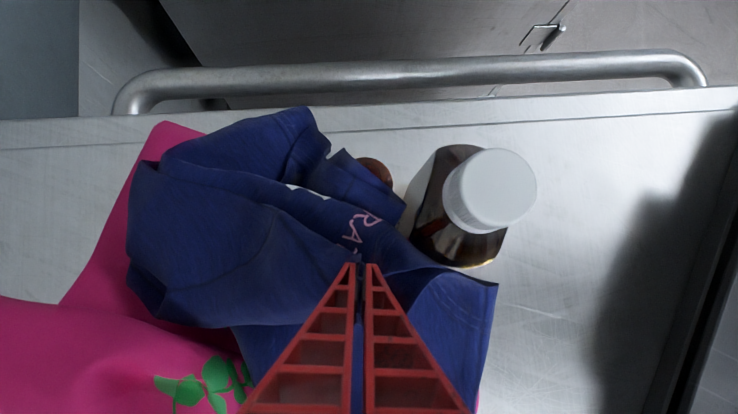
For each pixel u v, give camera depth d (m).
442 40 0.728
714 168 0.278
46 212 0.238
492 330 0.249
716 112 0.284
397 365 0.123
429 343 0.192
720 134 0.282
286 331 0.203
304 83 0.332
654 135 0.278
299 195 0.200
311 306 0.165
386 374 0.107
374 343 0.118
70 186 0.241
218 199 0.207
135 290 0.221
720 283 0.248
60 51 0.416
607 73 0.359
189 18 0.611
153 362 0.170
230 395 0.187
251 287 0.186
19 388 0.151
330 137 0.259
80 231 0.238
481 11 0.653
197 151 0.224
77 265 0.235
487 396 0.243
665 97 0.287
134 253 0.215
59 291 0.232
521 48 0.786
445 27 0.689
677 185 0.274
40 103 0.381
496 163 0.141
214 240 0.208
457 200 0.144
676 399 0.236
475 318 0.181
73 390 0.151
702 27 1.467
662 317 0.260
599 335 0.254
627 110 0.283
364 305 0.135
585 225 0.264
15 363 0.154
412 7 0.627
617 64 0.356
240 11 0.602
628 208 0.269
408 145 0.262
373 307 0.143
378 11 0.630
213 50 0.701
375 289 0.139
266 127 0.227
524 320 0.252
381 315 0.128
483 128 0.268
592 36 1.424
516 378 0.246
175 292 0.202
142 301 0.221
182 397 0.196
